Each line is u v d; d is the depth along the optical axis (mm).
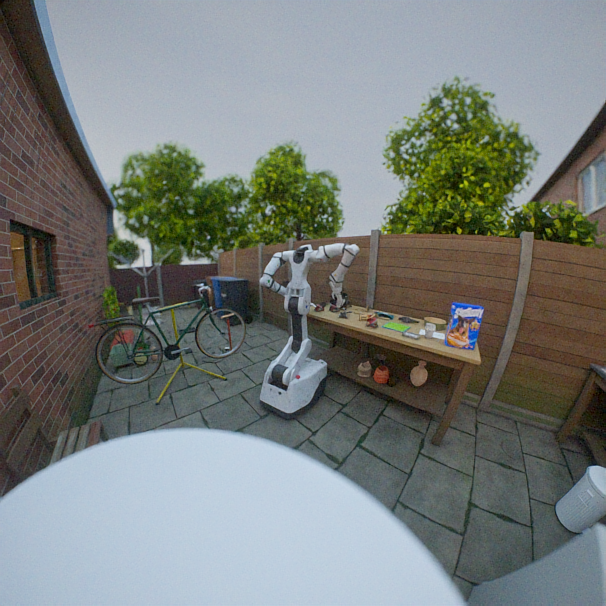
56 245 849
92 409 1058
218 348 2743
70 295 1110
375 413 1558
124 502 224
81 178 1130
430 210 1934
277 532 263
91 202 1559
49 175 574
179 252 5228
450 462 954
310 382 1571
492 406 1322
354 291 2352
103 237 2267
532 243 962
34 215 512
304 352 1686
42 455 328
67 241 1037
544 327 982
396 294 1970
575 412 678
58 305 881
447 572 329
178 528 221
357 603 123
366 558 206
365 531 265
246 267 4318
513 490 594
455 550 416
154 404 1384
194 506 284
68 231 1038
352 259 1308
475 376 1455
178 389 1675
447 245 1512
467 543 427
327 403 1709
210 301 4600
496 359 1306
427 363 1809
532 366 1063
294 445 1218
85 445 483
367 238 2101
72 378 910
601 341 607
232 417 1435
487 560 306
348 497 353
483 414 1336
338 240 2394
